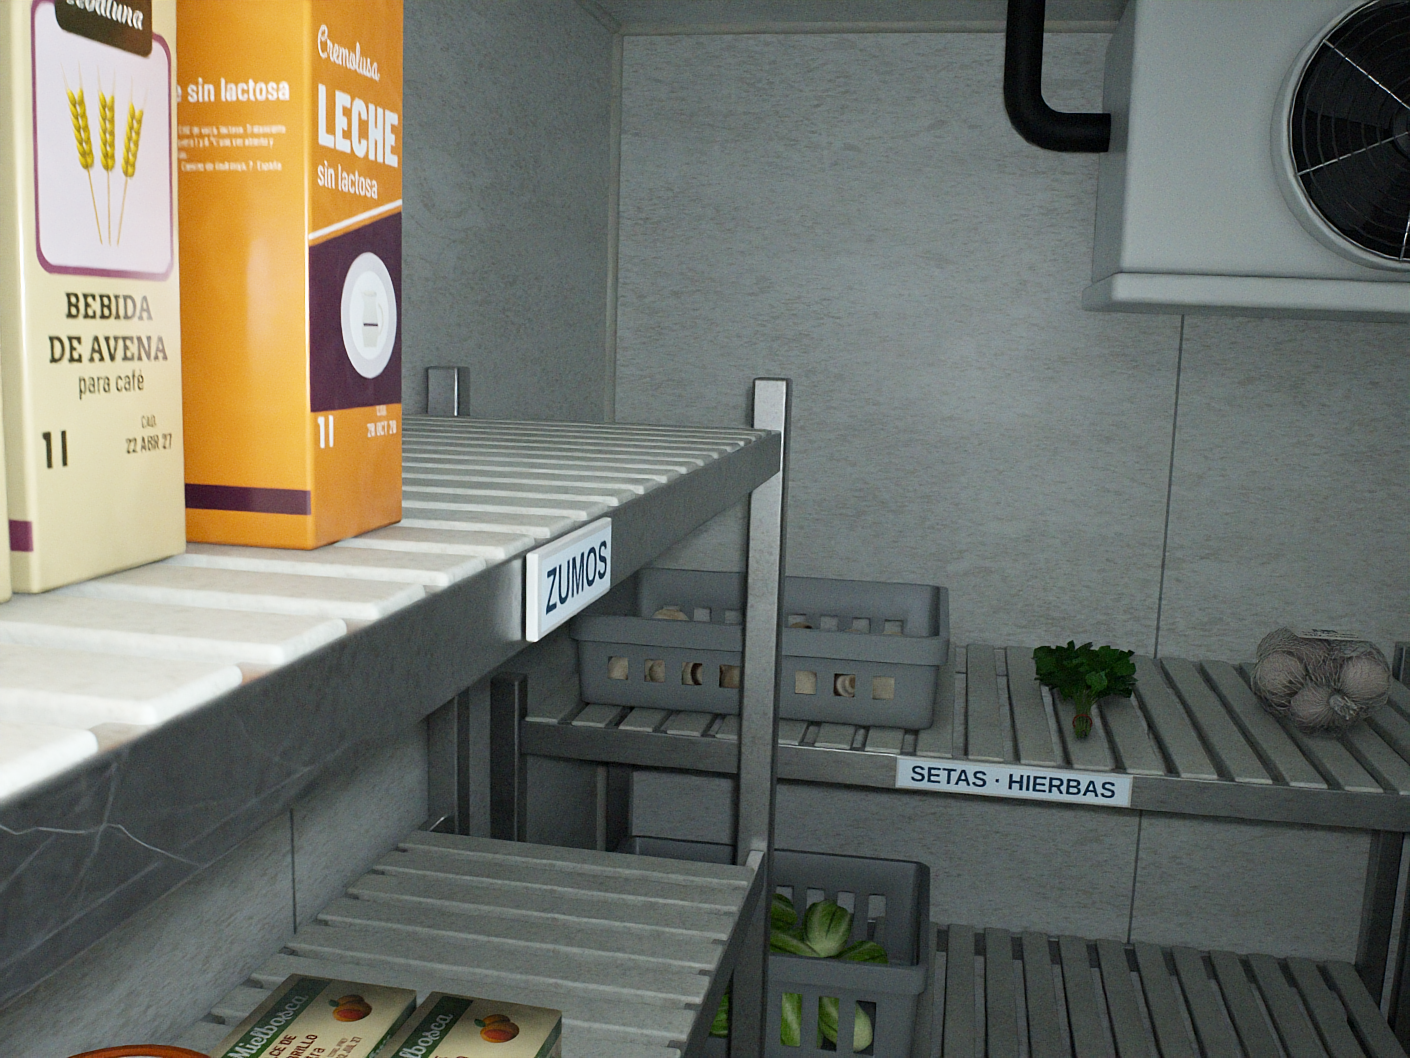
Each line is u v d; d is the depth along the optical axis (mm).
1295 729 1366
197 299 418
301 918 993
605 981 908
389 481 477
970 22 1607
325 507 429
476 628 416
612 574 579
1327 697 1311
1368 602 1624
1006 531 1700
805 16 1616
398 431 482
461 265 1237
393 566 402
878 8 1563
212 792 268
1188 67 1247
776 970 1374
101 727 246
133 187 371
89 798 228
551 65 1460
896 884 1638
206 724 264
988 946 1710
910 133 1651
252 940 922
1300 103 1230
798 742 1278
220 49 404
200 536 430
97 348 360
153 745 247
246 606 353
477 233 1273
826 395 1720
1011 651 1677
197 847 263
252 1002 859
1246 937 1714
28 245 329
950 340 1679
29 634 310
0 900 206
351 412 443
